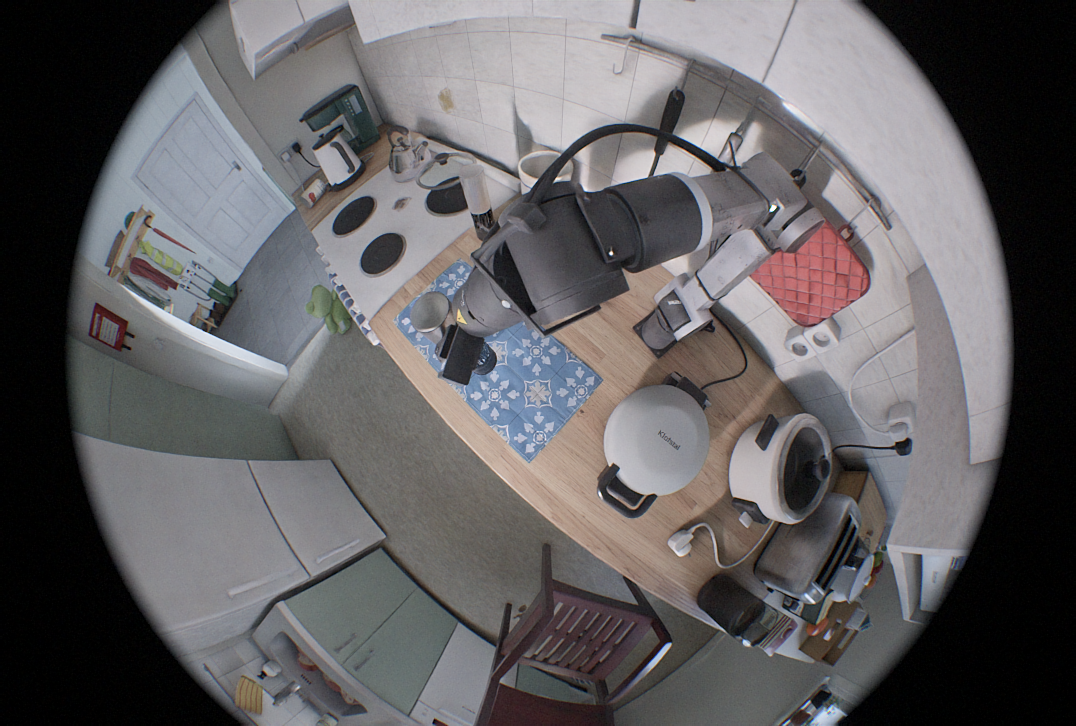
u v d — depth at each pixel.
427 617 0.844
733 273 0.297
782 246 0.182
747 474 0.395
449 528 1.223
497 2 0.075
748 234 0.252
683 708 0.449
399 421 1.394
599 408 0.525
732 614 0.258
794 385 0.494
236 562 0.293
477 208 0.535
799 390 0.486
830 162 0.144
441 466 1.325
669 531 0.445
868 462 0.328
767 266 0.325
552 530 1.222
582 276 0.130
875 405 0.273
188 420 0.512
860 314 0.245
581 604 0.735
